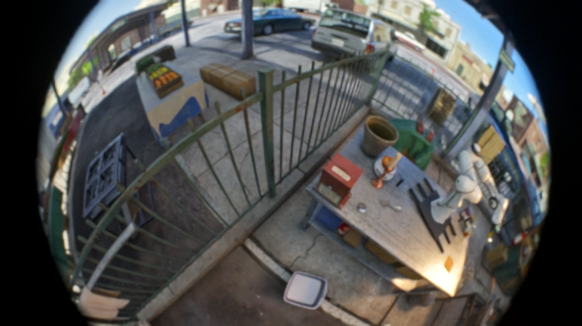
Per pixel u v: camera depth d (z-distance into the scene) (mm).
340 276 1341
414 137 1791
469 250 1329
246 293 1198
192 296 1079
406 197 969
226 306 1091
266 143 1011
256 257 1409
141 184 452
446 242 768
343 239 1307
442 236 798
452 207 704
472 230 693
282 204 1735
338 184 776
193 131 563
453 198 692
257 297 1187
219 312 1040
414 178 1062
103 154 972
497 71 599
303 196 1799
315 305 1088
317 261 1425
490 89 890
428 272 666
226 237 1366
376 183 989
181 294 1041
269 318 1073
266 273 1330
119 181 959
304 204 1749
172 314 889
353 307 1148
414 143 1831
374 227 852
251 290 1221
